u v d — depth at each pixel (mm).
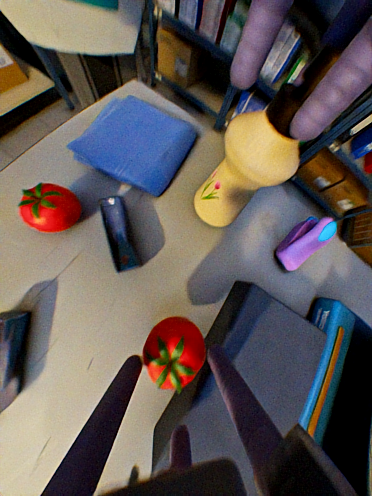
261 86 916
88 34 231
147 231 185
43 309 140
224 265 203
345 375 170
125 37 254
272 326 155
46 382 127
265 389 139
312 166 1197
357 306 260
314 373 157
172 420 125
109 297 159
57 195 128
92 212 172
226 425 123
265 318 155
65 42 232
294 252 200
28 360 126
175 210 200
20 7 197
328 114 52
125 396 72
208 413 121
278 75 845
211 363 104
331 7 537
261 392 137
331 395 159
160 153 186
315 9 741
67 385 131
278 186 262
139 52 1081
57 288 147
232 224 219
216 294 192
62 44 234
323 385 157
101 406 61
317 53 56
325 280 248
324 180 1238
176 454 82
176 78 1167
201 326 179
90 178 179
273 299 162
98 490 118
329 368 163
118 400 67
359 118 767
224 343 139
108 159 171
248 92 1018
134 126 188
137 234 181
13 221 146
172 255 187
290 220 253
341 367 171
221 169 130
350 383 170
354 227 1403
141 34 1279
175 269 185
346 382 169
